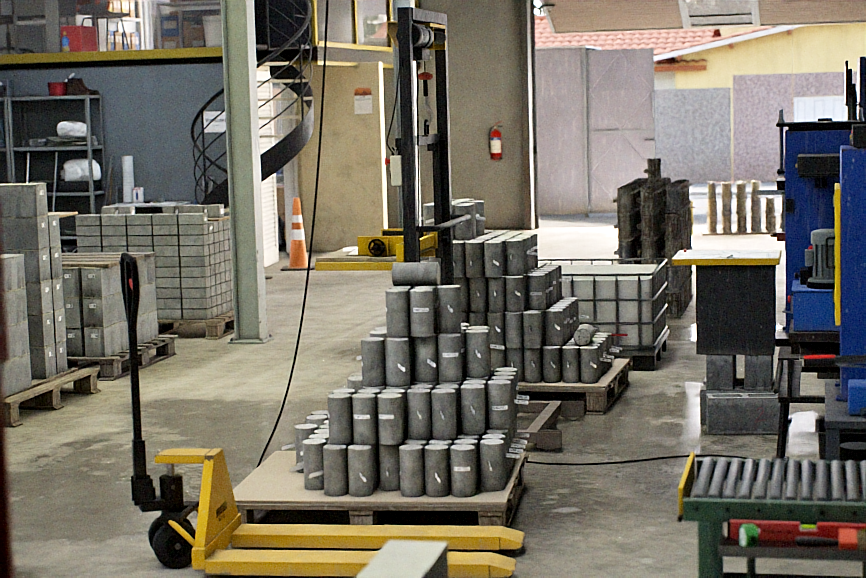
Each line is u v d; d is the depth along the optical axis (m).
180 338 12.663
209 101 16.117
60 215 13.216
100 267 10.802
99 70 17.534
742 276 8.688
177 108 17.390
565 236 20.798
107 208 13.130
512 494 6.803
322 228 19.546
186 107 17.367
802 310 7.921
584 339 9.356
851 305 6.727
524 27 21.633
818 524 4.631
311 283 16.238
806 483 4.847
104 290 10.823
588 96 23.781
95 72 17.546
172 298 12.653
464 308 9.421
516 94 21.964
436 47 8.826
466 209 9.461
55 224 10.156
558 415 9.197
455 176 22.282
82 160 17.439
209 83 17.278
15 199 9.938
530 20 21.829
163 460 6.355
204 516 6.225
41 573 6.360
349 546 6.472
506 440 7.022
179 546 6.353
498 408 7.059
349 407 6.853
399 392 6.907
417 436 6.908
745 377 8.756
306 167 19.500
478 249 9.332
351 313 13.865
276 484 7.046
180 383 10.615
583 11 22.482
